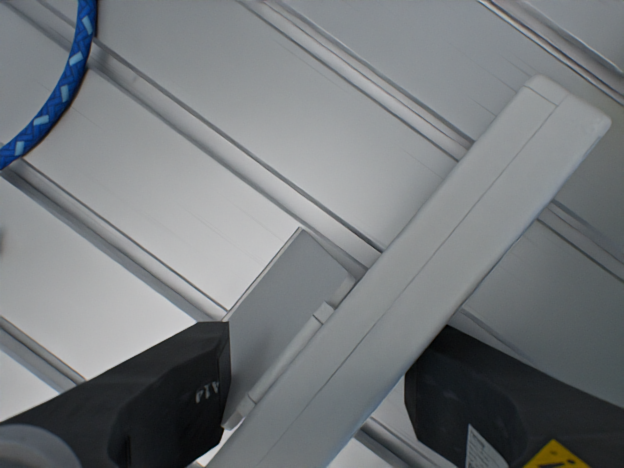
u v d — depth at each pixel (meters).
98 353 0.202
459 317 0.212
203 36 0.202
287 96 0.201
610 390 0.199
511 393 0.100
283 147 0.201
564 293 0.199
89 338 0.202
